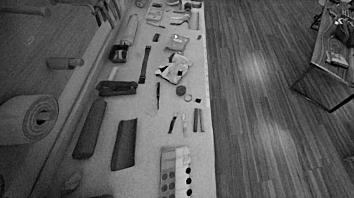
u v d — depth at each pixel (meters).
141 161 0.684
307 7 4.457
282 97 2.223
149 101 0.850
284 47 2.978
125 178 0.637
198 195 0.664
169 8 1.391
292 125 1.988
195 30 1.301
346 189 1.679
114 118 0.758
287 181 1.579
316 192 1.586
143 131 0.756
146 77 0.931
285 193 1.510
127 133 0.732
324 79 2.705
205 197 0.665
